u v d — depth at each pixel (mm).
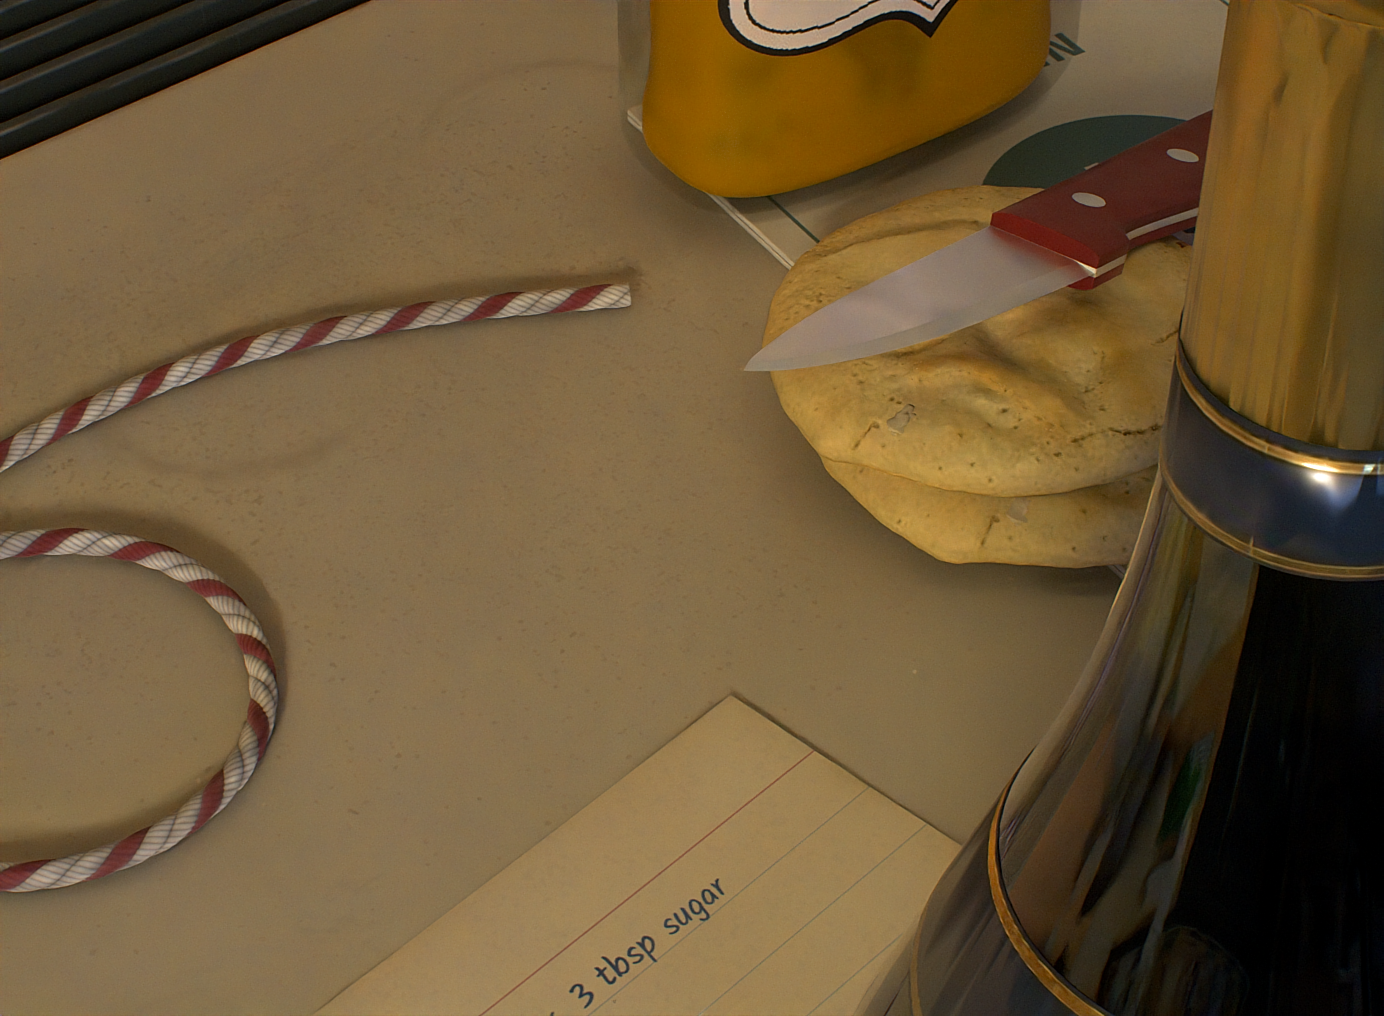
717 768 595
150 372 673
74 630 624
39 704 608
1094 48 766
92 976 560
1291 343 295
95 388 678
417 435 667
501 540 643
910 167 731
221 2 790
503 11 784
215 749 600
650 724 605
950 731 604
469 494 653
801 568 637
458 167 736
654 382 679
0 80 778
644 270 708
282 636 622
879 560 639
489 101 756
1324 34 275
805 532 645
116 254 712
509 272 707
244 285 703
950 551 628
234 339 690
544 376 681
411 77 763
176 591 631
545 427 669
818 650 620
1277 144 285
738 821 586
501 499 651
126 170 735
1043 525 626
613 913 570
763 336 658
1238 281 296
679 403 674
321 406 673
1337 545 306
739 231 718
